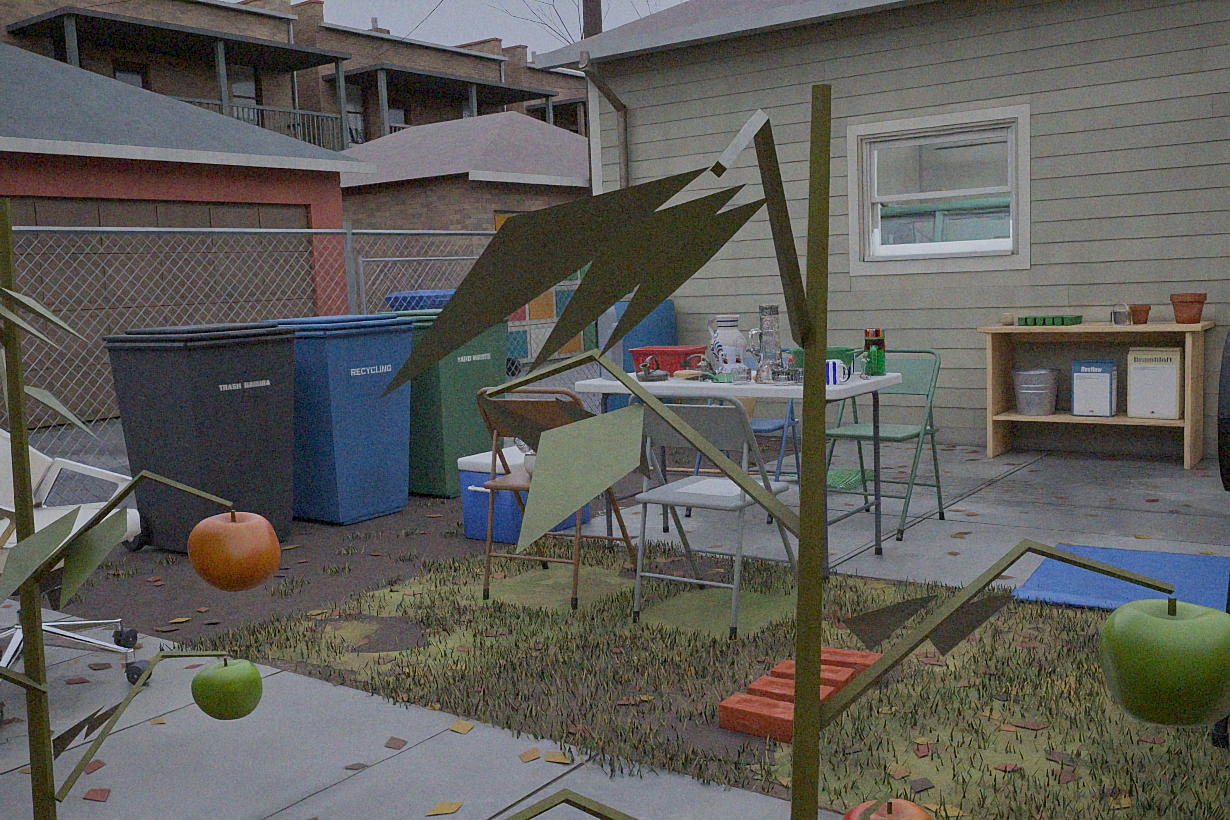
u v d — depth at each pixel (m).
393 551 5.126
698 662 3.429
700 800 2.562
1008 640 3.550
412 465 6.402
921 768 2.676
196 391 4.956
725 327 4.793
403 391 5.947
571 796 0.417
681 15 8.246
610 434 0.480
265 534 0.707
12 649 3.388
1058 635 3.546
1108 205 6.669
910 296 7.435
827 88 0.419
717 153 8.146
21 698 3.419
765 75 7.854
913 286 7.419
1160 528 4.905
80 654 3.819
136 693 0.839
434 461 6.293
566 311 0.306
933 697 3.107
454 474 6.317
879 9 7.269
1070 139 6.749
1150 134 6.495
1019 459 6.752
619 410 0.490
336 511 5.683
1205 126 6.330
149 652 3.808
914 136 7.330
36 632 0.755
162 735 3.081
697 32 7.719
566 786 2.662
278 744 2.985
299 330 5.605
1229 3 6.193
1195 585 4.037
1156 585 0.443
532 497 0.458
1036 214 6.911
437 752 2.889
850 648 3.547
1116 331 6.333
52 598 3.477
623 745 2.888
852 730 2.913
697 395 3.684
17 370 0.733
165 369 5.020
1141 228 6.580
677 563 4.659
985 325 7.169
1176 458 6.557
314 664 3.620
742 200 8.069
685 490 3.901
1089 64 6.642
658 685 3.288
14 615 4.333
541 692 3.286
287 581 4.654
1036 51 6.804
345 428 5.654
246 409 5.173
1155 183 6.509
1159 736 2.794
